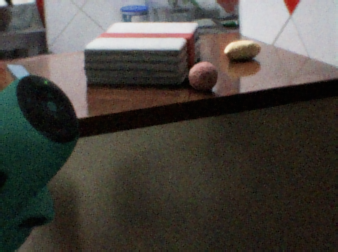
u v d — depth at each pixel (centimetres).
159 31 136.6
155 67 124.6
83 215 116.0
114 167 116.1
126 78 126.3
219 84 124.9
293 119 126.2
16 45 324.2
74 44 344.7
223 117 121.2
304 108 126.5
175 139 118.9
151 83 125.8
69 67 138.4
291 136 126.8
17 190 77.2
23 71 135.8
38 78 75.8
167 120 116.3
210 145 121.5
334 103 128.5
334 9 131.9
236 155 123.7
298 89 123.8
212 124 120.7
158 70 125.3
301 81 125.0
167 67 124.2
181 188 121.3
